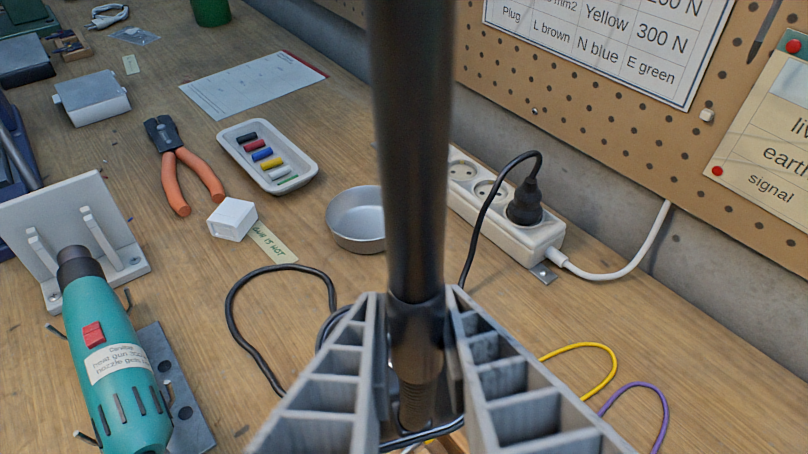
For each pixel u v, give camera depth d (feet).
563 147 1.758
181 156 2.147
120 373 1.086
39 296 1.645
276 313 1.583
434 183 0.206
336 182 2.065
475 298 1.615
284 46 3.051
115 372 1.085
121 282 1.667
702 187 1.354
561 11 1.465
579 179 1.762
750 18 1.085
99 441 1.005
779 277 1.326
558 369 1.424
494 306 1.590
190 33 3.228
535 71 1.657
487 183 1.864
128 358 1.126
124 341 1.166
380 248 1.739
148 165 2.173
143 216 1.929
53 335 1.531
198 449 1.258
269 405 1.357
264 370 1.413
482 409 0.221
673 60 1.260
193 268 1.728
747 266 1.388
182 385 1.389
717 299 1.514
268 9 3.364
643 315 1.555
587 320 1.545
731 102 1.196
